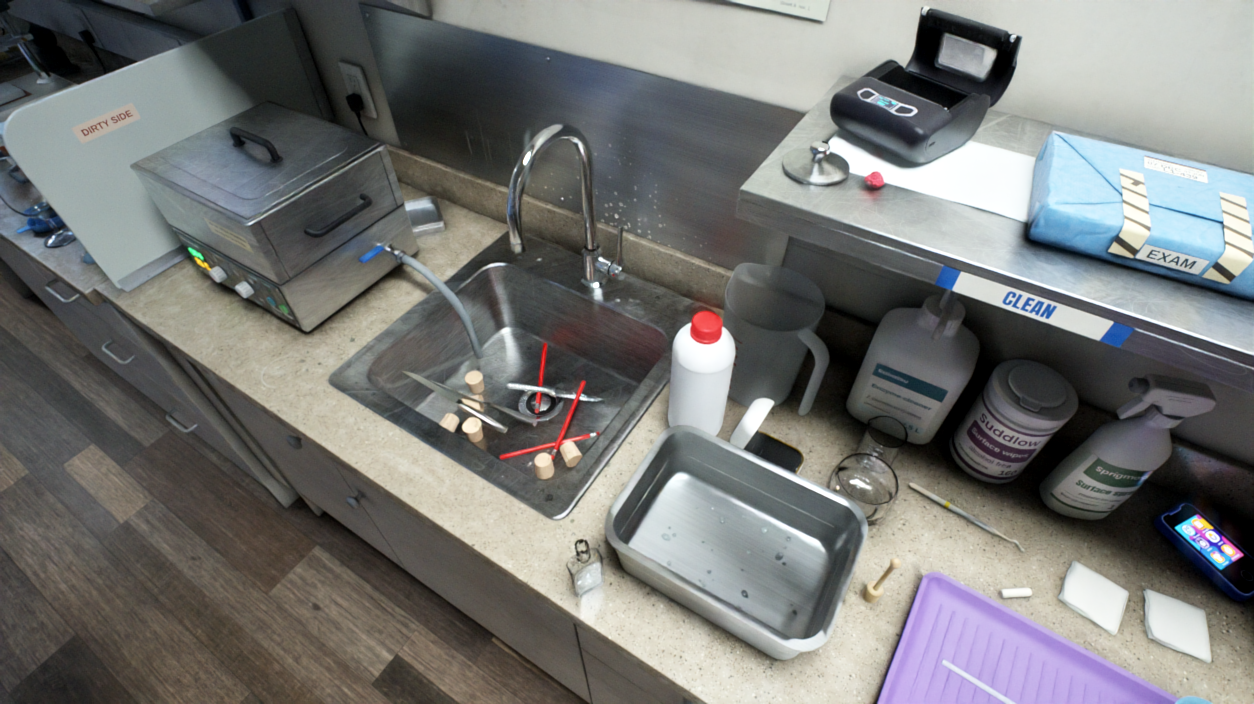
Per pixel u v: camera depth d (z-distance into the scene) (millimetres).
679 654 738
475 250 1279
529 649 1343
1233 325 463
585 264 1156
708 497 879
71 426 2108
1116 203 507
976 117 616
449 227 1336
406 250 1227
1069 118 672
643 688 998
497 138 1195
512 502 881
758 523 850
